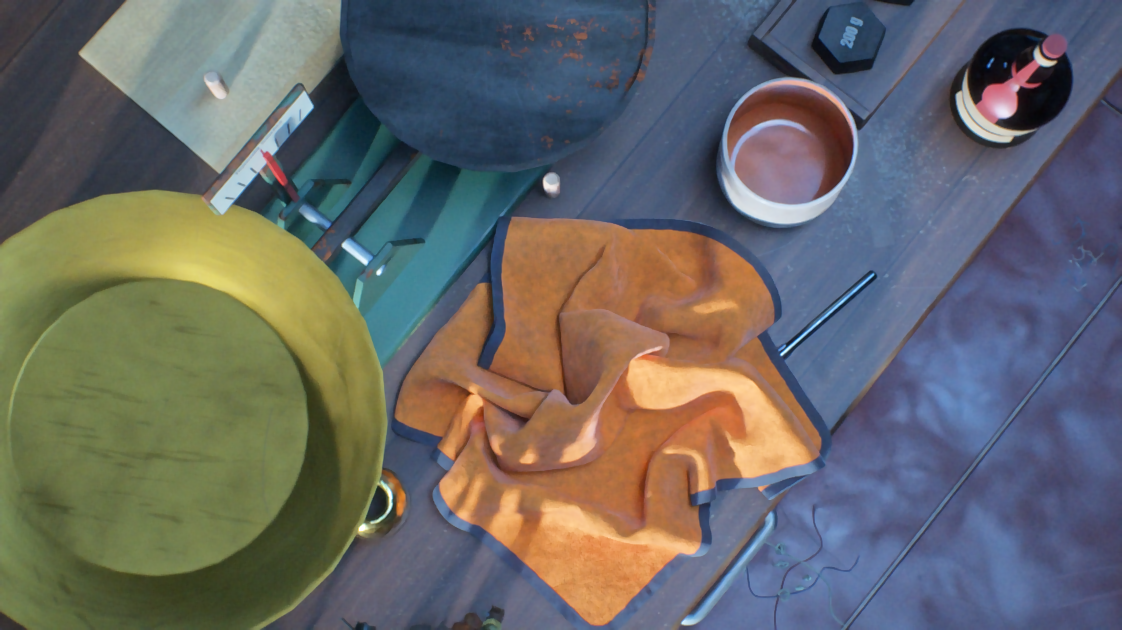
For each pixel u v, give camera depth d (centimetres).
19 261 129.2
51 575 128.1
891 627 230.9
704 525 141.7
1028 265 235.6
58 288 130.5
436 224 143.4
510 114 132.3
